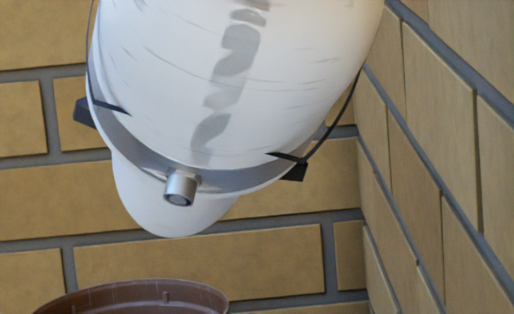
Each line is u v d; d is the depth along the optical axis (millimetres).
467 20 574
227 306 853
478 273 612
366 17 353
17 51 1161
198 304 905
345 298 1223
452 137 647
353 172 1194
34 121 1175
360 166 1164
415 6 738
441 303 762
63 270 1208
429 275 802
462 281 658
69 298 904
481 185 585
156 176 421
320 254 1210
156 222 458
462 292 660
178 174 412
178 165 409
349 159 1191
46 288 1210
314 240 1207
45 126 1179
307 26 343
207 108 369
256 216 1201
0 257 1202
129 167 427
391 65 871
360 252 1212
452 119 643
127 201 463
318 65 352
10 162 1185
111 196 1192
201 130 383
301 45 346
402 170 871
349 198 1199
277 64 349
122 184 459
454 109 635
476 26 554
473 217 606
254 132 381
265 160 408
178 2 342
